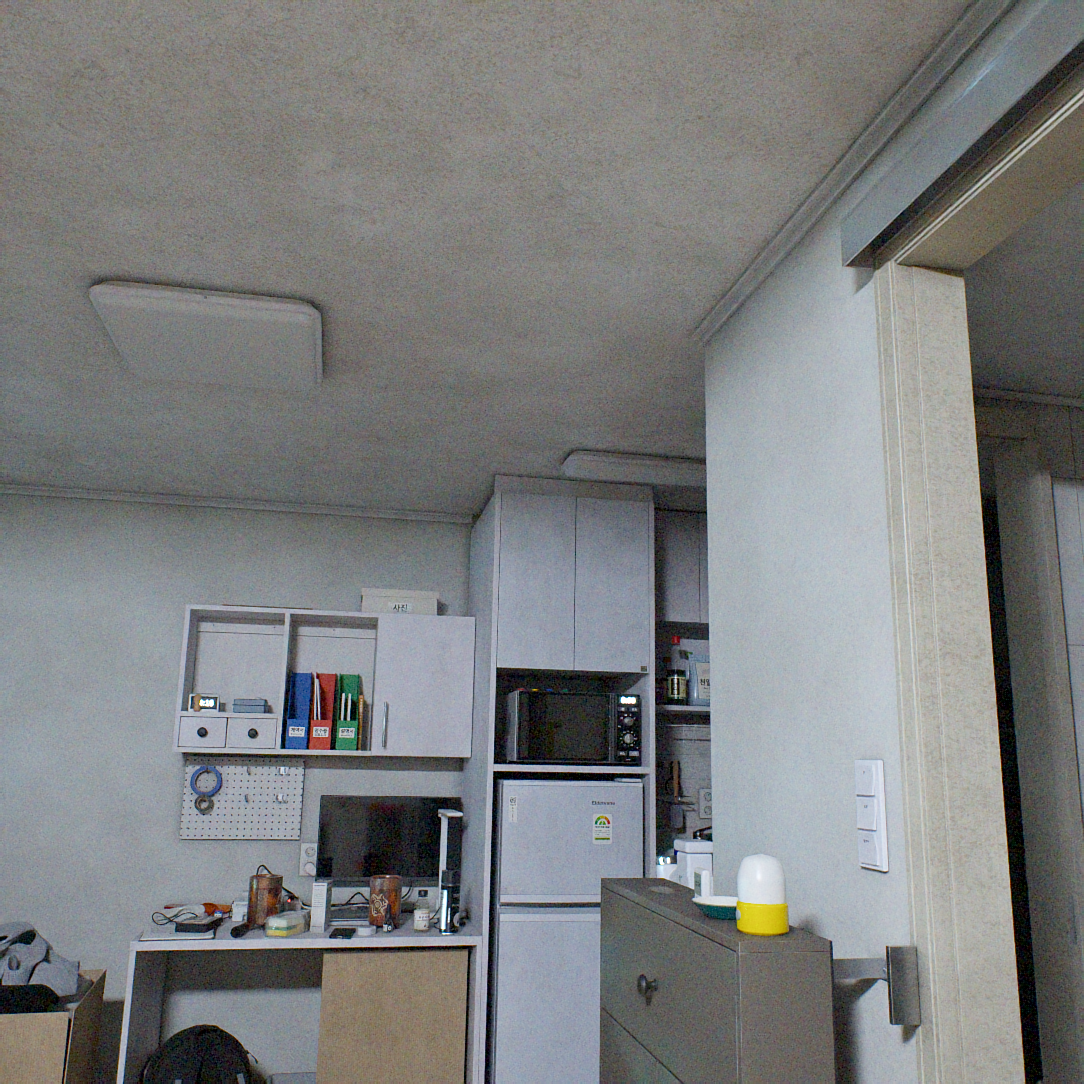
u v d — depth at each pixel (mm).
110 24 1425
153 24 1423
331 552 4135
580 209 1881
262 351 2441
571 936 3336
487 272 2132
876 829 1499
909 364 1528
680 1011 1596
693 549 4102
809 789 1736
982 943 1357
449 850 3874
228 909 3674
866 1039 1508
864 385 1635
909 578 1462
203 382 2657
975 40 1375
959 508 1488
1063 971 2156
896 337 1538
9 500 3924
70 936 3658
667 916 1684
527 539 3610
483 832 3415
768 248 1992
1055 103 1210
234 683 3939
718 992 1450
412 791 4005
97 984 3069
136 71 1523
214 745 3655
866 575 1591
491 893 3516
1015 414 2352
